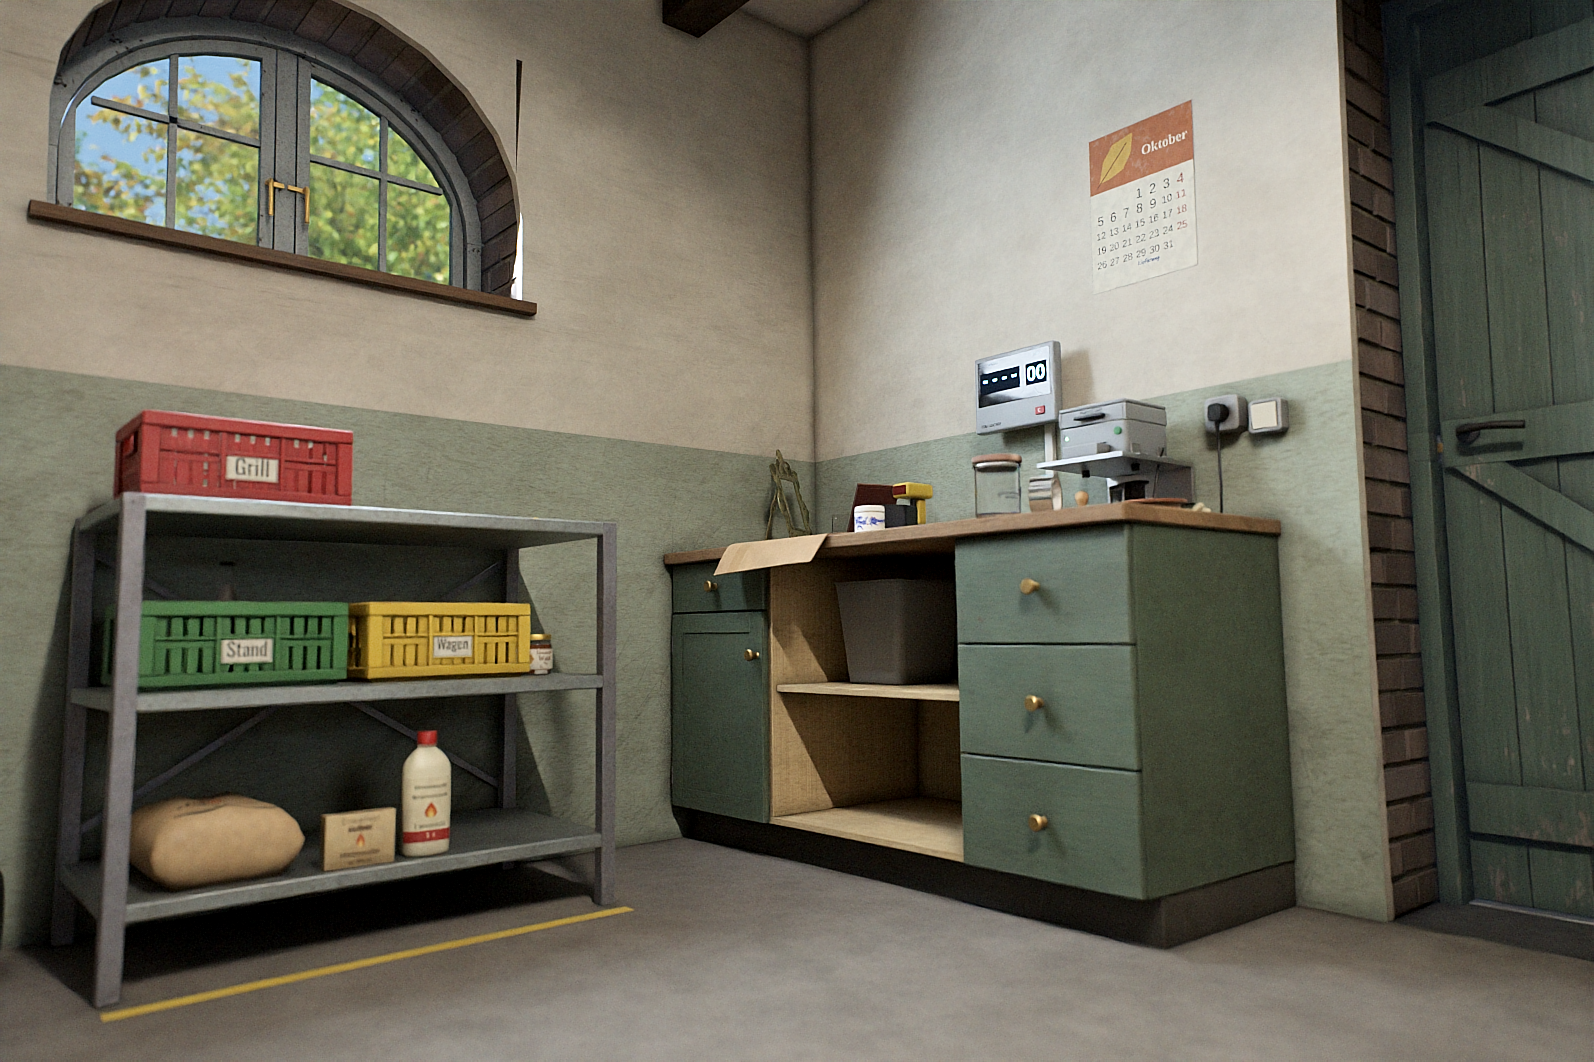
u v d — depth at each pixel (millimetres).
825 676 3134
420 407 2927
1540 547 2435
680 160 3541
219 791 2554
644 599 3323
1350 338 2446
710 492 3513
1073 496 2979
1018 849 2318
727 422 3581
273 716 2638
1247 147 2654
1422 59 2675
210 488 2154
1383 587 2474
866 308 3650
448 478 2958
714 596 3198
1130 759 2125
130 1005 1912
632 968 2047
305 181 3069
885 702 3279
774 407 3714
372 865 2230
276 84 3046
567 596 3158
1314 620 2472
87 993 1984
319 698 2165
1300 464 2513
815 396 3827
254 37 2997
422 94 3198
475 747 2949
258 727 2616
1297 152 2561
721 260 3617
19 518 2356
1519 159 2507
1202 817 2245
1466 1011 1802
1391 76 2672
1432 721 2529
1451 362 2587
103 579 2442
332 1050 1677
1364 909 2367
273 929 2377
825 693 2861
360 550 2796
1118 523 2172
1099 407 2641
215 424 2169
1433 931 2266
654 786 3296
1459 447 2546
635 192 3420
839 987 1922
